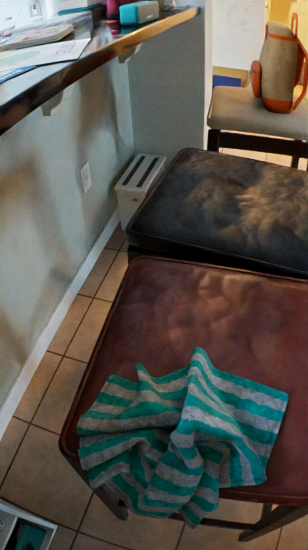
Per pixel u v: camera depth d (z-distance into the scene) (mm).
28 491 1040
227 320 571
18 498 1019
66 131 1263
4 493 1028
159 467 403
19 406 1262
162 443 435
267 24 985
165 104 1716
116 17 1027
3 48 735
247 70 2597
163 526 964
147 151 1949
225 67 2652
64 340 1463
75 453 446
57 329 1497
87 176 1502
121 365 529
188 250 704
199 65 1515
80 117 1332
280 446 419
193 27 1381
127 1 1025
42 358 1406
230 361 516
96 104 1427
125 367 526
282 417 440
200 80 1571
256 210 742
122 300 612
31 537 821
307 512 453
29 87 477
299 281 632
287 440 423
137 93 1710
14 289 1167
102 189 1689
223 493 402
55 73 525
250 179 844
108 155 1667
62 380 1339
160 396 462
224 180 832
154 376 514
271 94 1059
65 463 1117
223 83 2505
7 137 958
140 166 1842
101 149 1581
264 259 668
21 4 1437
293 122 1072
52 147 1203
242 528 708
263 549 881
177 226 727
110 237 1873
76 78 590
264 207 751
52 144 1198
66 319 1534
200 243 702
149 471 416
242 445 380
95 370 526
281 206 754
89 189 1559
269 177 846
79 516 988
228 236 698
